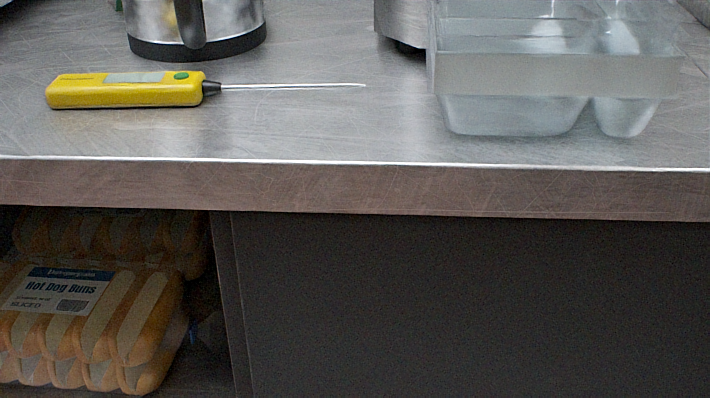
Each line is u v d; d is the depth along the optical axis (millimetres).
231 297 580
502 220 498
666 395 572
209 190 469
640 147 460
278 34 683
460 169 446
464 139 475
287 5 772
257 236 522
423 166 448
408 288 536
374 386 592
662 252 501
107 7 785
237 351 611
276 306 555
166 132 495
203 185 468
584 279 519
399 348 567
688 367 555
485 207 459
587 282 520
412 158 453
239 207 474
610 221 491
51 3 809
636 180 440
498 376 575
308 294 546
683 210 448
